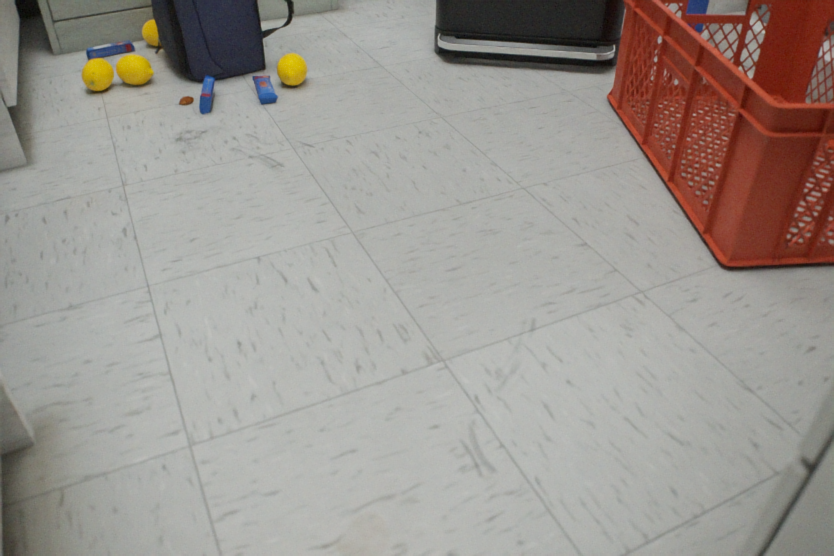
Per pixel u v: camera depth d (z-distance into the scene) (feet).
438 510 2.210
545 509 2.210
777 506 1.518
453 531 2.149
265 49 5.508
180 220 3.542
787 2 4.351
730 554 2.071
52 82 5.037
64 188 3.806
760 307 2.995
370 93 4.799
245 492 2.260
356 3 6.477
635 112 4.264
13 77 3.978
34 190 3.793
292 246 3.358
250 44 4.941
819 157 4.102
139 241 3.395
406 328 2.895
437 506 2.221
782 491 1.492
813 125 2.776
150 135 4.313
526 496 2.250
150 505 2.214
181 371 2.695
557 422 2.496
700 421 2.492
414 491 2.267
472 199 3.696
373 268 3.219
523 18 5.056
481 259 3.274
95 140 4.268
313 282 3.137
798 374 2.672
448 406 2.558
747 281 3.141
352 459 2.368
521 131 4.335
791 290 3.088
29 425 2.403
